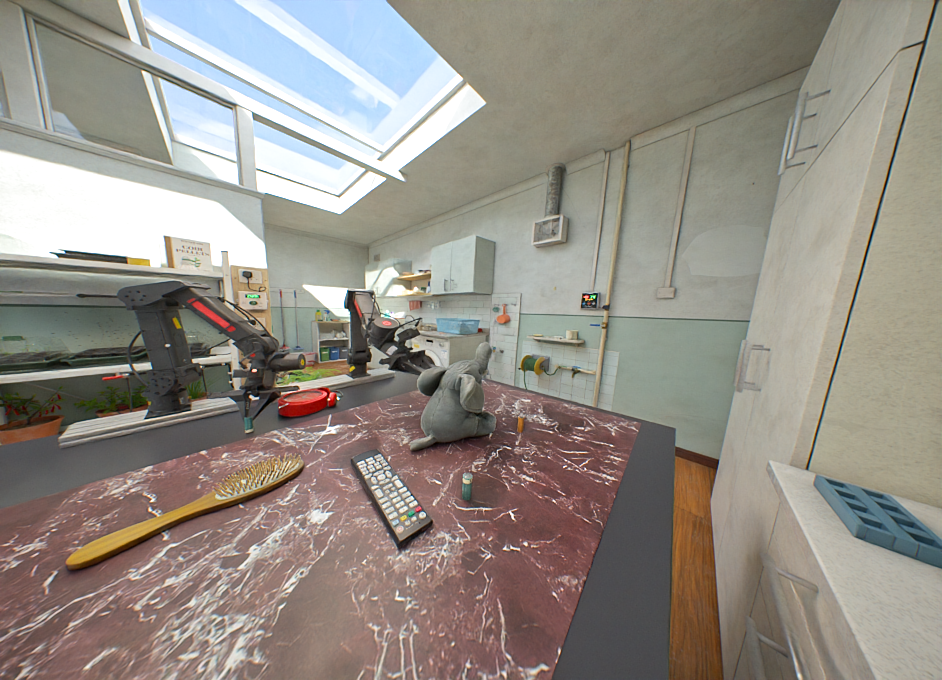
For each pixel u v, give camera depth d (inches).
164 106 63.67
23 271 36.49
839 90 20.31
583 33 38.22
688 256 56.50
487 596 9.40
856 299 14.84
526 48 40.60
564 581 9.99
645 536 12.13
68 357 36.94
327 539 11.54
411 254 136.16
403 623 8.53
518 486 15.34
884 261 14.13
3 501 13.30
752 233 49.55
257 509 13.14
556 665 7.63
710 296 54.45
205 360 40.05
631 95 48.86
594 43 39.60
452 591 9.54
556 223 73.28
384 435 21.08
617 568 10.57
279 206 107.84
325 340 151.15
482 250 89.99
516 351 91.33
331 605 9.00
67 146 37.65
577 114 53.87
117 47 39.97
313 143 61.90
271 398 23.65
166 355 21.61
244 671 7.33
